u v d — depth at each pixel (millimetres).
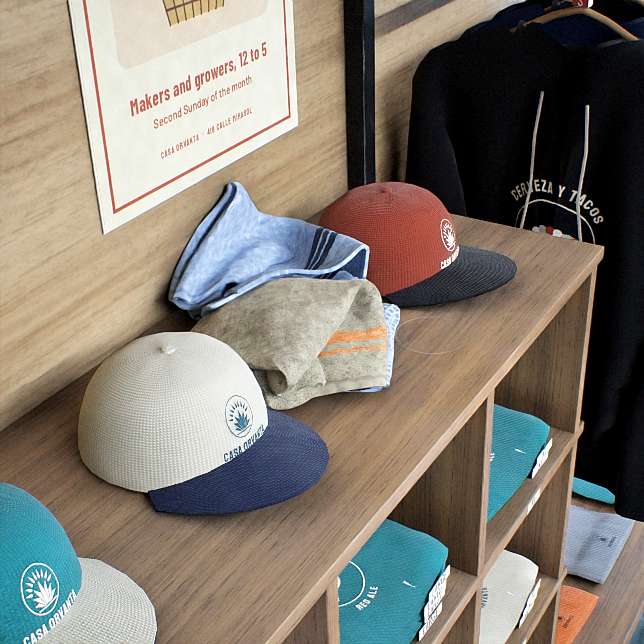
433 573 1099
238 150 1220
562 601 1856
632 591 1905
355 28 1350
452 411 1005
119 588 790
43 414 1023
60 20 941
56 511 897
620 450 1525
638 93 1273
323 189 1416
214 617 786
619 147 1318
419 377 1058
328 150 1402
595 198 1401
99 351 1099
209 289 1139
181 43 1086
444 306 1182
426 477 1155
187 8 1081
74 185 1007
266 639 765
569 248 1297
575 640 1810
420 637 1103
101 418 908
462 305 1182
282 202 1335
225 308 1086
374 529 885
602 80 1289
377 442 966
